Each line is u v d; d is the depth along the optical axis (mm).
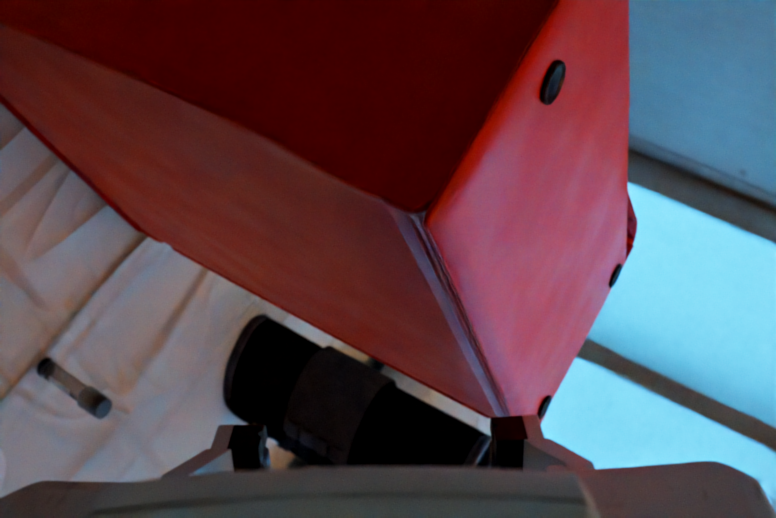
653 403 1498
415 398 631
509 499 103
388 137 215
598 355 1560
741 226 1680
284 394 650
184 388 631
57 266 471
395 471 108
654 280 1639
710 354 1539
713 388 1501
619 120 313
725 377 1510
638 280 1642
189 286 587
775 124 1538
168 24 247
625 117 319
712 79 1550
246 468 266
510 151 227
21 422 492
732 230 1683
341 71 226
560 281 333
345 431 628
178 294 580
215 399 675
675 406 1490
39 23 260
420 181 209
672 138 1720
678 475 224
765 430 1443
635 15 1545
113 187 430
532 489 105
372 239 256
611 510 212
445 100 216
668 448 1449
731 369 1518
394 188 209
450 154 210
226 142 249
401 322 337
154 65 242
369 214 236
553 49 225
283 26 236
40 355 486
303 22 235
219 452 261
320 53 230
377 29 229
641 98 1690
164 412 621
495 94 214
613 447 1462
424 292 279
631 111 1732
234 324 656
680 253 1667
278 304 472
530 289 300
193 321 608
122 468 602
